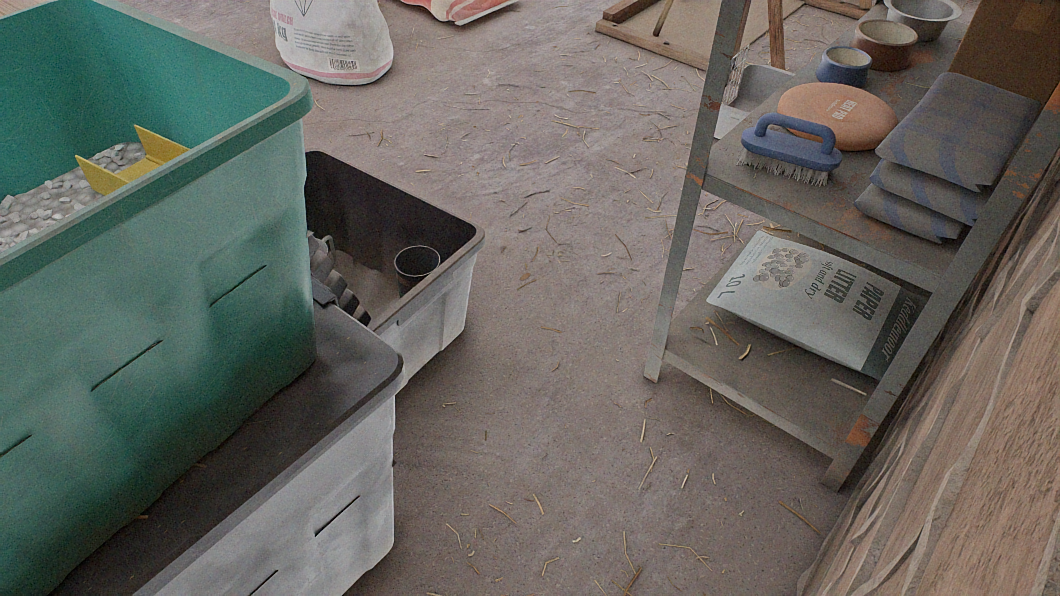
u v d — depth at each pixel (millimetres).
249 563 915
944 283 1022
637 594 1260
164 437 776
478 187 2109
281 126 681
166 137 900
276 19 2463
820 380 1462
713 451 1474
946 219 1041
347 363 967
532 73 2615
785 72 2368
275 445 867
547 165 2197
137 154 916
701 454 1468
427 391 1568
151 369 709
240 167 669
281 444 868
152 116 892
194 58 777
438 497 1386
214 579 867
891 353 1420
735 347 1521
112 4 823
